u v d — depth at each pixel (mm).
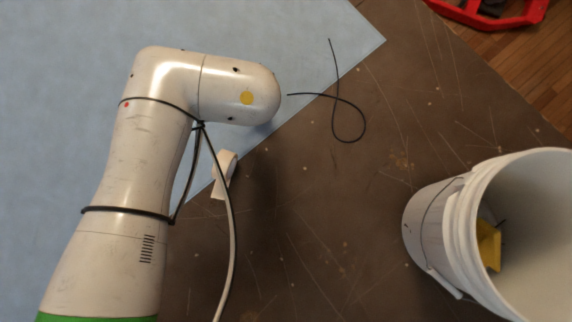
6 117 896
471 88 923
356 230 843
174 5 968
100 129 891
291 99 912
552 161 572
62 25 953
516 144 892
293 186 865
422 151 886
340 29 956
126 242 350
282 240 837
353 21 962
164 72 433
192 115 453
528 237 745
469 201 535
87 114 899
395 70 933
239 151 881
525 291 664
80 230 355
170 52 450
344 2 974
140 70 434
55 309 313
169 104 423
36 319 323
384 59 940
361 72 931
